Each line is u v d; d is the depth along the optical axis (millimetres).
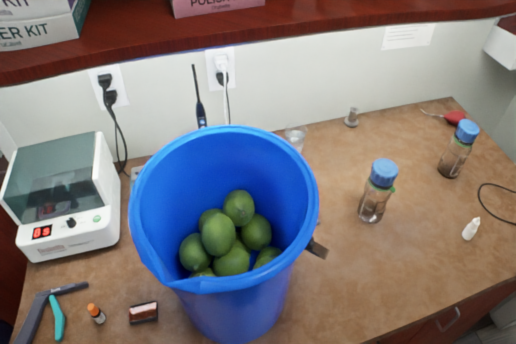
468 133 736
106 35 465
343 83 916
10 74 415
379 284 653
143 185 465
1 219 1009
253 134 538
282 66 824
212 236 542
